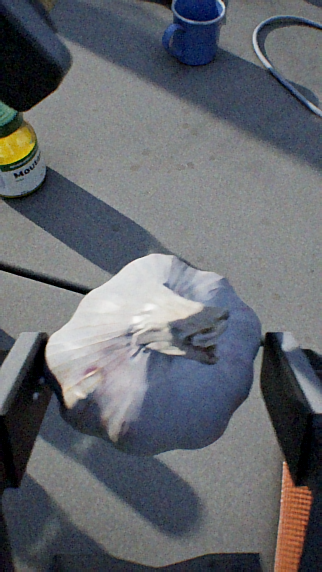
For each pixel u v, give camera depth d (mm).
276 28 563
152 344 92
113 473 305
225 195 428
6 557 54
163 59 524
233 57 531
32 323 355
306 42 552
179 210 417
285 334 118
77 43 531
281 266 392
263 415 328
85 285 375
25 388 101
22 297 366
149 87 499
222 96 496
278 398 110
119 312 101
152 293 99
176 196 425
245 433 321
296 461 96
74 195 420
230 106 489
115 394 98
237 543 288
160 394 97
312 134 473
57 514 291
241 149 458
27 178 395
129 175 435
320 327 365
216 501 299
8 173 379
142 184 430
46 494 297
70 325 113
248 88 505
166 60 523
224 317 77
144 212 414
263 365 126
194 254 394
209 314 77
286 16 566
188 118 477
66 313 361
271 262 393
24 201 414
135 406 96
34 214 408
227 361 102
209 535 289
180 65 520
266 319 366
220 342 104
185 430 101
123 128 466
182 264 116
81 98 485
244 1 590
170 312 89
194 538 288
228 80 510
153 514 294
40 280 386
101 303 107
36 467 305
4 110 351
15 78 92
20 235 396
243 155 454
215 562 61
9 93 96
